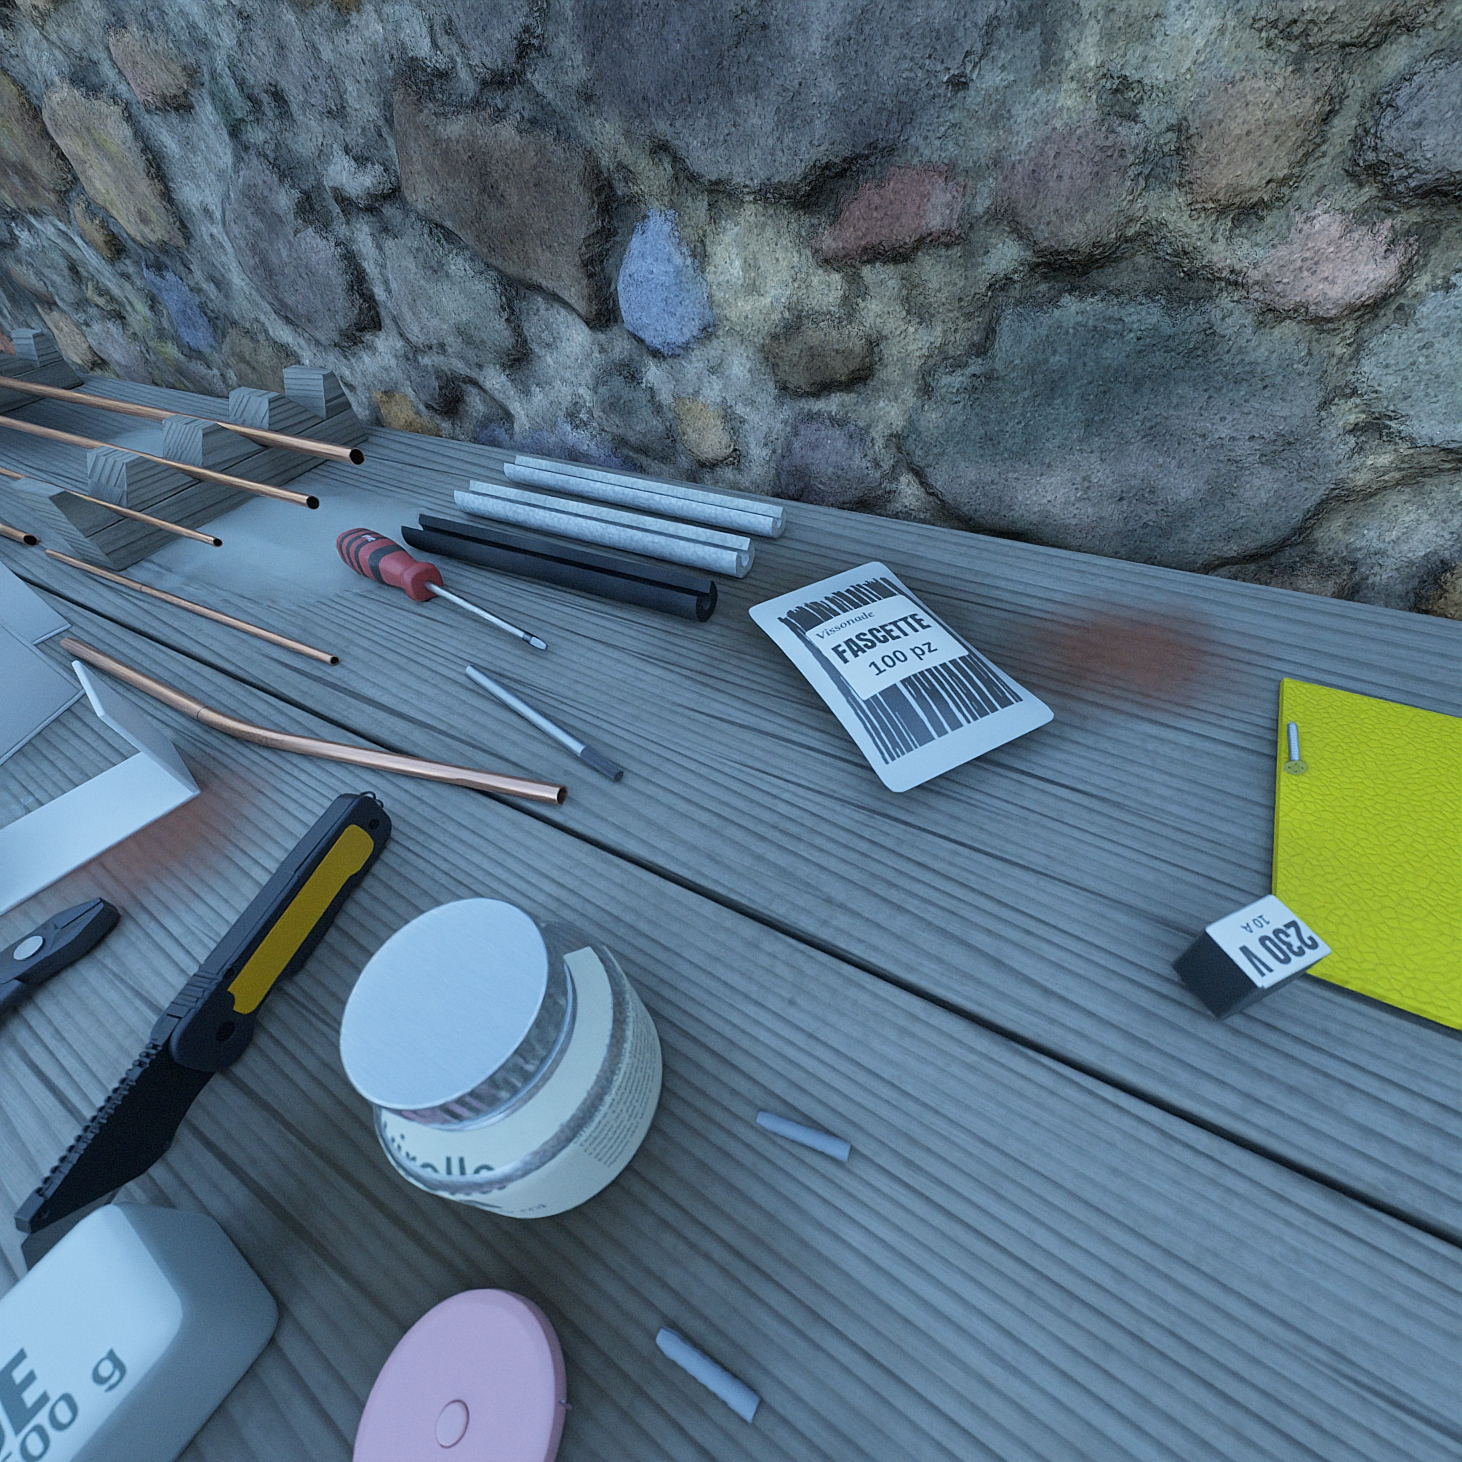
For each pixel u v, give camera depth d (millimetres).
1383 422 358
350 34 480
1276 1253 176
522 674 369
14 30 654
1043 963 234
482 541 451
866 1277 181
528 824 297
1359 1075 202
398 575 421
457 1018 150
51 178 762
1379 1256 174
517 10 415
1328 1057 206
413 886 280
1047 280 397
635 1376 171
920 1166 197
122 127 643
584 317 557
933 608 375
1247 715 301
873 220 401
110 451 496
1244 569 453
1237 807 269
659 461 626
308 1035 241
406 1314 183
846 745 311
